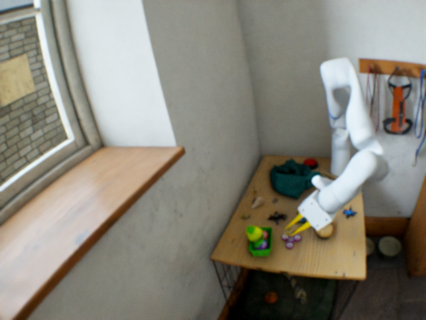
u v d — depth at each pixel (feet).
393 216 4.223
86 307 1.254
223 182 3.230
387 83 3.146
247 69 3.979
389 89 3.001
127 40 1.843
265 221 3.157
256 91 4.253
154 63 1.868
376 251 4.217
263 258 2.611
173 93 2.138
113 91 2.198
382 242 4.262
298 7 3.164
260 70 4.018
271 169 4.184
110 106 2.316
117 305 1.520
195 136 2.530
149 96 2.060
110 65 2.051
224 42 3.088
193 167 2.521
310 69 3.648
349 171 1.733
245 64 3.883
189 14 2.257
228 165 3.359
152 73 1.925
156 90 1.999
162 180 2.061
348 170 1.750
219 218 3.166
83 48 2.071
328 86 2.147
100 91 2.270
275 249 2.692
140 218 1.813
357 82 1.868
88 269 1.323
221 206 3.206
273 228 3.009
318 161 4.196
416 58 2.659
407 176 3.699
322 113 3.946
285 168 3.888
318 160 4.226
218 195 3.105
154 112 2.128
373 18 2.707
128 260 1.675
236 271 3.928
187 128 2.384
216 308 3.235
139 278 1.775
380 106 3.397
